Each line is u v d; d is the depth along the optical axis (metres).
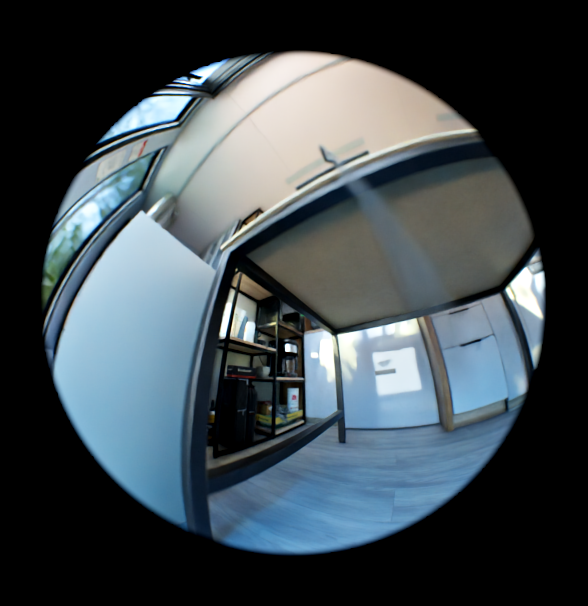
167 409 0.246
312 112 0.742
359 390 1.078
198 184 1.235
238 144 0.956
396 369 0.990
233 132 0.857
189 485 0.139
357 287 0.615
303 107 0.708
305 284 0.601
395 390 0.931
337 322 0.985
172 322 0.314
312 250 0.442
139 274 0.252
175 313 0.325
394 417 0.848
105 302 0.182
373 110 0.654
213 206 1.487
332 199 0.267
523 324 0.398
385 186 0.259
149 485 0.126
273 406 0.954
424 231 0.344
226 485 0.187
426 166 0.176
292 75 0.470
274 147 1.007
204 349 0.272
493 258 0.367
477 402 0.471
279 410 1.034
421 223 0.324
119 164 0.421
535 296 0.349
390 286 0.602
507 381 0.382
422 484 0.231
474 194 0.205
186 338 0.341
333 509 0.235
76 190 0.227
